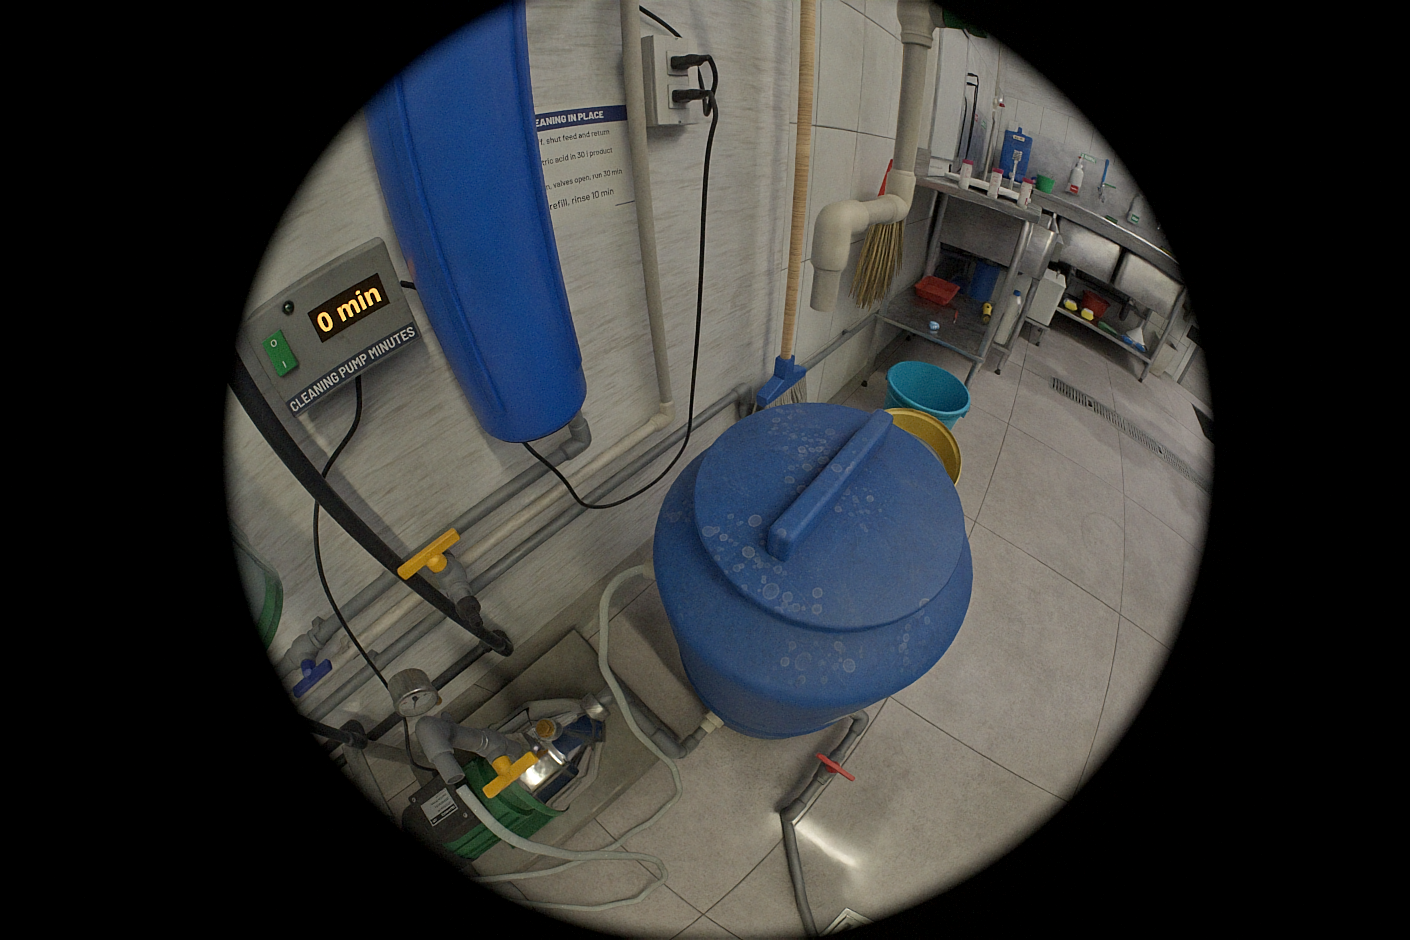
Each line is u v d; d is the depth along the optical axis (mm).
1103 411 1433
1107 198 1515
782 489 339
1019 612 799
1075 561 877
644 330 572
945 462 903
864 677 280
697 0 300
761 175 575
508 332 239
